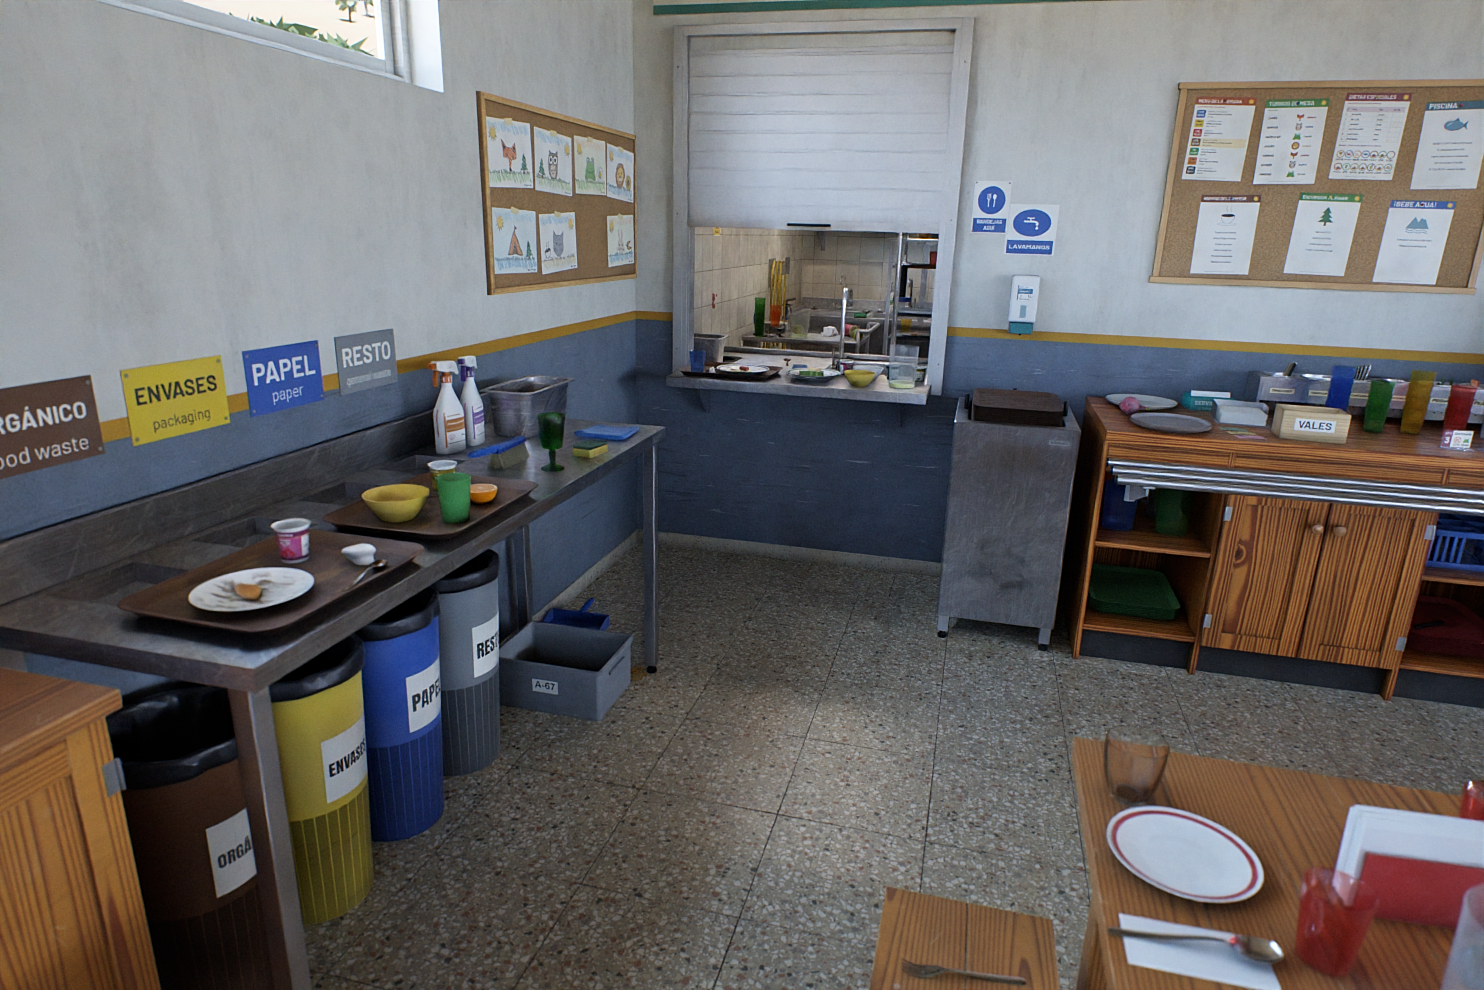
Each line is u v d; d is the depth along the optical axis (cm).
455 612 242.1
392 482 226.5
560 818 241.2
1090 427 355.6
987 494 334.3
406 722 221.8
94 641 138.4
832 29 362.0
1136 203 356.1
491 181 287.4
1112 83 346.9
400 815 228.5
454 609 241.7
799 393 383.3
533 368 329.9
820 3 364.1
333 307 225.2
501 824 238.1
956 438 331.5
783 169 383.0
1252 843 124.0
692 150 390.5
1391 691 314.6
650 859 226.5
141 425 176.0
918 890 218.4
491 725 261.1
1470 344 340.5
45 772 117.6
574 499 375.7
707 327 534.7
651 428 295.4
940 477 406.1
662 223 406.6
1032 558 336.6
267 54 197.5
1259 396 345.3
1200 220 350.5
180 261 181.3
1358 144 330.8
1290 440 303.9
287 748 187.4
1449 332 341.2
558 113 325.3
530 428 275.0
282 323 209.3
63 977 123.8
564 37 328.3
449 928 202.6
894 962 139.1
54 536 157.7
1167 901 112.7
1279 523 307.6
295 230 210.4
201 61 181.5
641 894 214.5
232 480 194.8
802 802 250.7
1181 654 333.9
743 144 384.7
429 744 229.5
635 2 383.4
